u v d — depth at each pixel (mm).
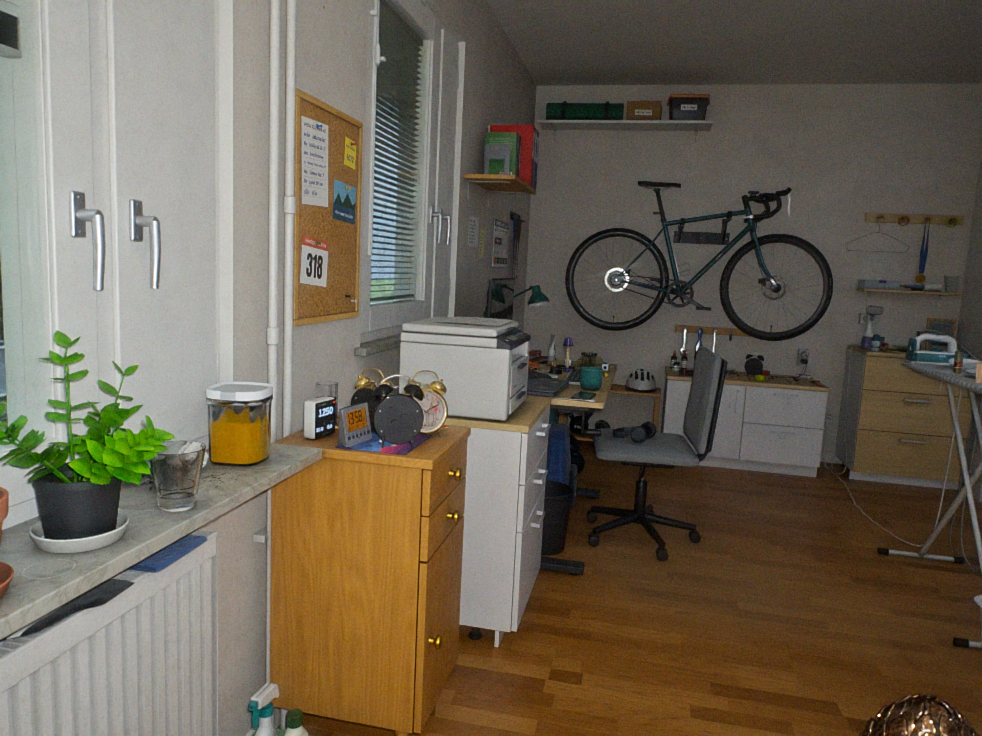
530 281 5138
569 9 3483
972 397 2894
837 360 4756
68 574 902
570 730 1887
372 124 2207
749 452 4465
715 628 2474
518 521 2213
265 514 1714
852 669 2254
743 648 2350
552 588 2723
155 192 1275
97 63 1139
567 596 2662
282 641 1661
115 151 1175
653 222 4904
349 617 1615
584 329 5096
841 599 2750
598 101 4887
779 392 4383
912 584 2930
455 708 1957
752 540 3326
